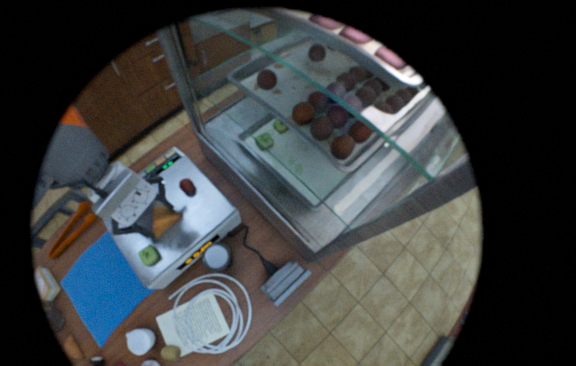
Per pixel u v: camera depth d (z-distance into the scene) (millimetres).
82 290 549
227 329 528
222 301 547
